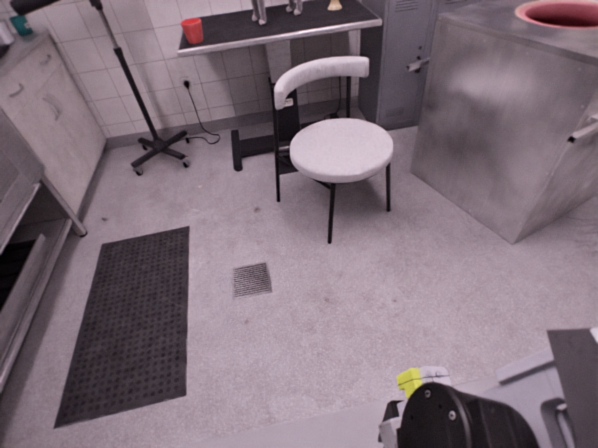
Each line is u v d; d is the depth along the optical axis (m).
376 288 1.662
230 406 1.347
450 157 1.898
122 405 1.382
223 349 1.515
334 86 2.774
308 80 1.737
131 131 2.740
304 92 2.765
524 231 1.728
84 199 2.345
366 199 2.111
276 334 1.542
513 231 1.728
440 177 2.030
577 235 1.777
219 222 2.085
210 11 2.270
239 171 2.432
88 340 1.599
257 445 0.460
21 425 1.367
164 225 2.110
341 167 1.593
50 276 1.903
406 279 1.683
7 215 1.481
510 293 1.580
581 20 1.591
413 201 2.062
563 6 1.595
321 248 1.869
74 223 2.025
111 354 1.540
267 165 2.454
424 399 0.196
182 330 1.592
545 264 1.672
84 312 1.710
